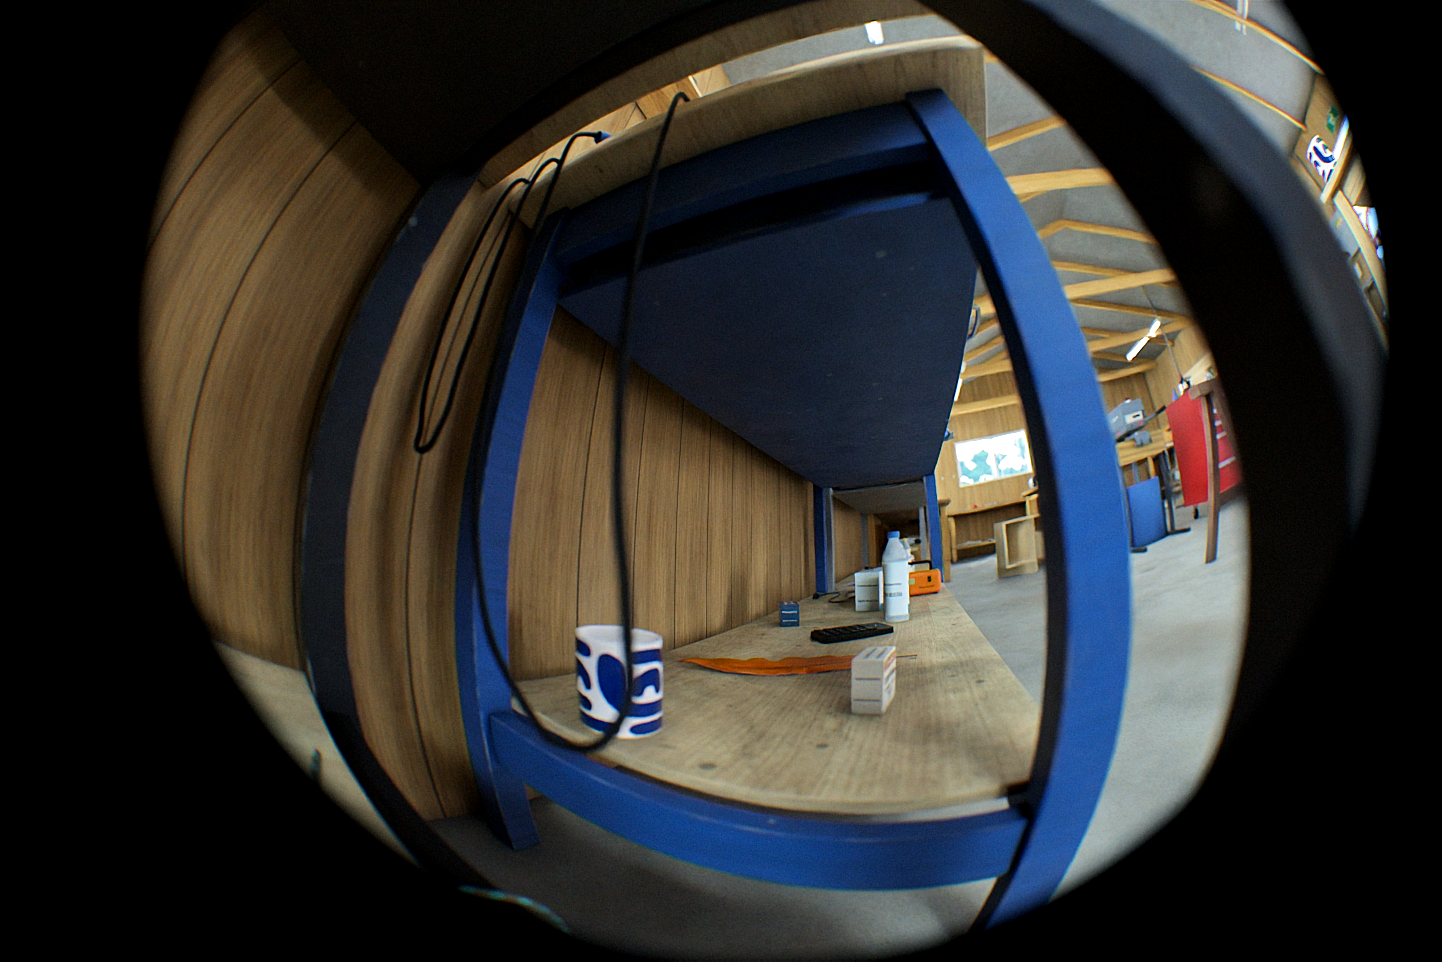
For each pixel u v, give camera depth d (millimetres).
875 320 511
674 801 139
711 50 320
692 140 421
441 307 371
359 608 172
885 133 345
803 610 1042
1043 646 752
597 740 111
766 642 647
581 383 604
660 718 250
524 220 509
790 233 376
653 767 175
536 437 491
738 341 558
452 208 310
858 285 447
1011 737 157
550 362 545
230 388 96
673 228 465
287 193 154
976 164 277
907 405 793
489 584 275
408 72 169
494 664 235
